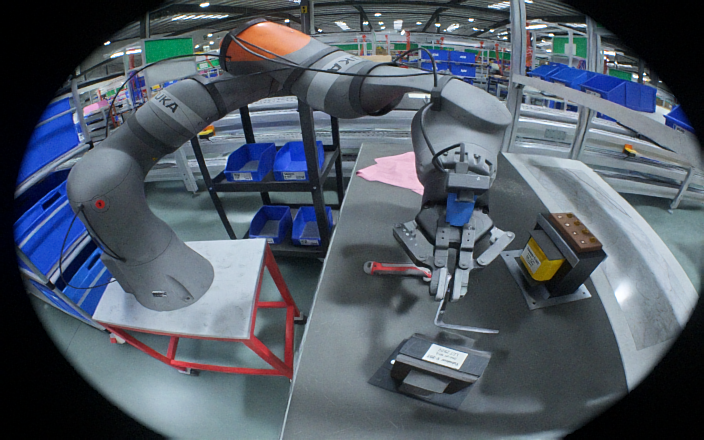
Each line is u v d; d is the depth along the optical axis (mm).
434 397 286
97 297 899
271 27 355
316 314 420
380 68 371
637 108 361
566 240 375
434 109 354
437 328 390
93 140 1863
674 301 342
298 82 401
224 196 2132
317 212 1167
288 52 370
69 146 723
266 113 1774
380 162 876
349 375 326
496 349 347
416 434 237
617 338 316
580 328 353
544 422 218
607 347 306
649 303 359
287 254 1382
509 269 485
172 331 513
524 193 721
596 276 447
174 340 847
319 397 293
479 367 242
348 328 397
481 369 239
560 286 388
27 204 726
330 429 247
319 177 1059
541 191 731
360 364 342
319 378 321
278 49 366
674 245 1418
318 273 1434
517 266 488
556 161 932
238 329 537
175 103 386
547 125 1536
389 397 293
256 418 735
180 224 1820
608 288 416
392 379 316
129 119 383
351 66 375
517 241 553
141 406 663
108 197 362
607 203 675
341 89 383
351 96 383
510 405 259
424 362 256
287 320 972
